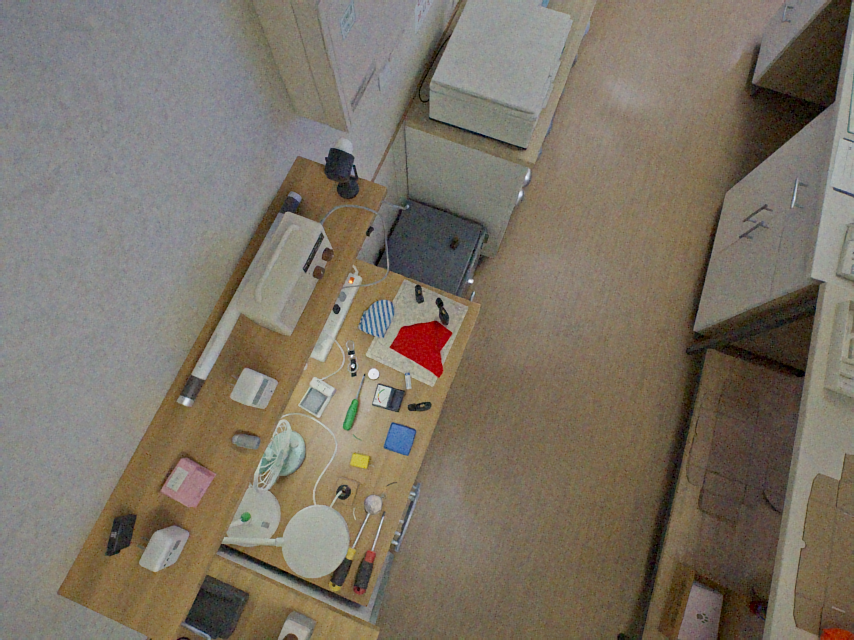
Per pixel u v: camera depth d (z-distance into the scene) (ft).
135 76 1.637
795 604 3.735
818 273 4.700
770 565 5.731
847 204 4.927
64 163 1.504
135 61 1.616
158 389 2.447
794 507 3.950
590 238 7.522
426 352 4.226
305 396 4.060
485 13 4.500
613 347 7.019
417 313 4.373
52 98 1.395
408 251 5.847
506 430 6.655
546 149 7.983
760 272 5.683
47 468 1.909
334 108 2.541
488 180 5.245
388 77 3.994
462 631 5.945
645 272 7.369
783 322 5.159
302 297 2.566
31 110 1.351
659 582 5.662
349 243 2.792
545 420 6.702
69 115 1.463
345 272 2.740
